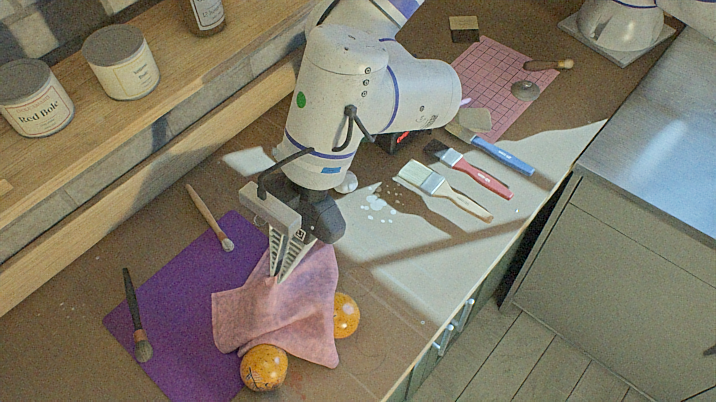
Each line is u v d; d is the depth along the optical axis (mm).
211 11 755
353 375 861
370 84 600
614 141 1107
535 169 1085
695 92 1179
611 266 1278
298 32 1173
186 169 1105
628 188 1038
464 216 1027
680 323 1243
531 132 1143
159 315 928
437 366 1751
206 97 1064
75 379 873
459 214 1030
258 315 828
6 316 942
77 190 943
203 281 963
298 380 859
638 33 1221
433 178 1022
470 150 1120
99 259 1002
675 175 1052
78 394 859
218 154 1139
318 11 770
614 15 1215
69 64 766
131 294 935
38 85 642
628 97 1178
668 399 1485
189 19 765
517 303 1851
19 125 663
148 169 1020
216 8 760
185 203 1069
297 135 640
